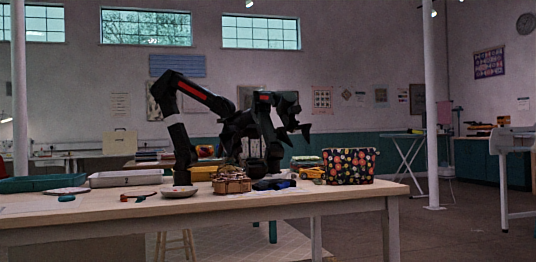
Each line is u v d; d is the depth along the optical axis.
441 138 7.875
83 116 6.042
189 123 6.489
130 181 1.554
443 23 7.950
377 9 7.526
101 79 6.123
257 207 1.230
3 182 1.442
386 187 1.319
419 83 7.762
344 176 1.395
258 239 3.587
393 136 5.815
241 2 6.775
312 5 7.147
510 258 2.881
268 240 3.544
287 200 1.218
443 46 7.940
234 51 6.724
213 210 1.154
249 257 3.080
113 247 1.486
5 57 5.763
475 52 7.227
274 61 6.923
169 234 3.868
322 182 1.424
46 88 5.906
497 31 6.774
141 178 1.566
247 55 6.788
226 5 6.700
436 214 4.397
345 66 7.312
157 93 1.395
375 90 7.479
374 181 1.470
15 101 3.465
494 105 6.876
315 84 7.135
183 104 6.434
